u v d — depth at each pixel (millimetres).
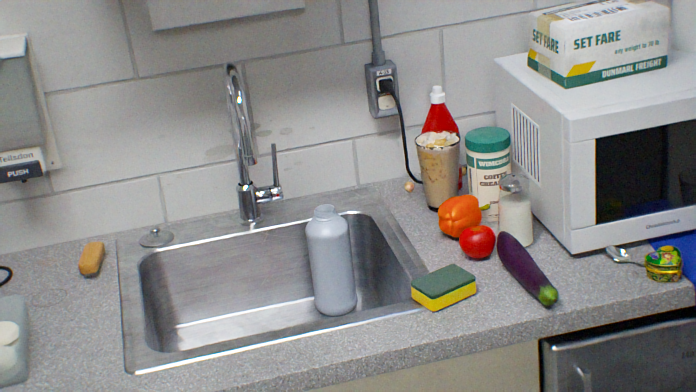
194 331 2067
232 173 2130
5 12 1905
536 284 1697
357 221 2092
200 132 2079
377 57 2074
